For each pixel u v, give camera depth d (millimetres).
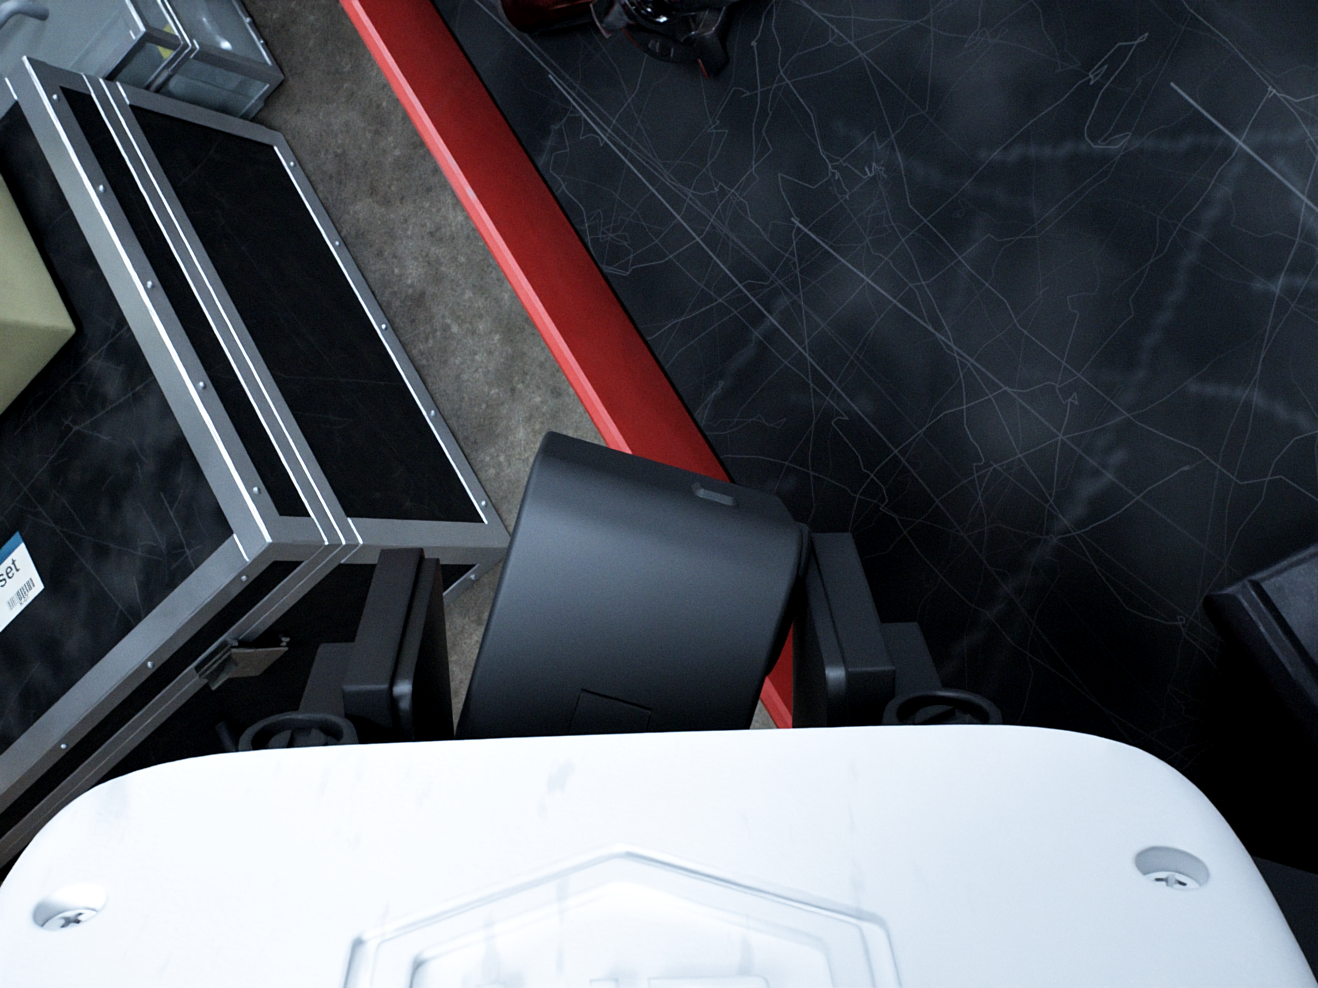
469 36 445
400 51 414
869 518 387
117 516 1256
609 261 422
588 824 138
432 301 1477
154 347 1239
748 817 139
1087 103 364
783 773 145
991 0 375
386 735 190
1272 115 345
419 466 1390
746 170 404
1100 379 361
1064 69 366
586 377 379
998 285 373
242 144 1497
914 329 382
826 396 393
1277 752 342
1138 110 358
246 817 142
